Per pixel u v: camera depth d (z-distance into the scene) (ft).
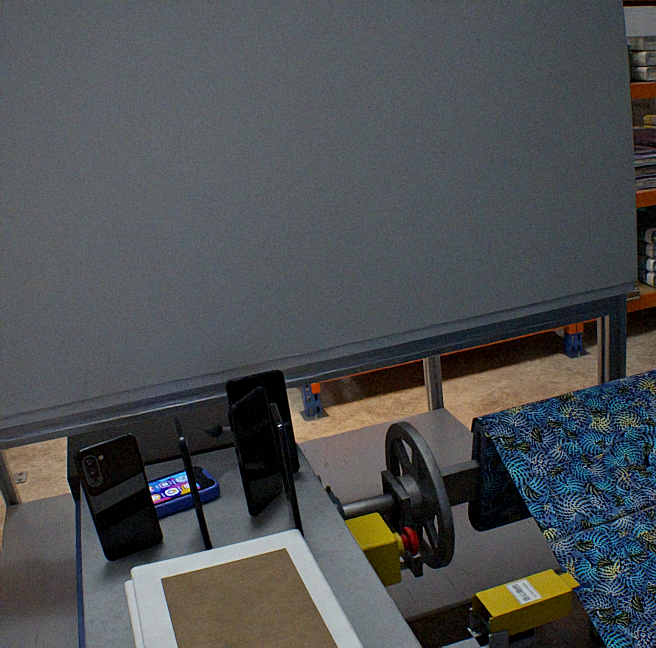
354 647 2.094
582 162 3.942
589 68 3.791
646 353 9.927
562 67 3.750
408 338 3.996
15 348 3.450
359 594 2.463
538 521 3.060
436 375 7.495
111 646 2.326
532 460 3.257
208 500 3.131
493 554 5.301
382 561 2.957
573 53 3.743
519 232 3.964
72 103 3.199
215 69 3.319
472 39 3.584
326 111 3.510
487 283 4.002
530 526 5.550
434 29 3.520
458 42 3.570
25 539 6.145
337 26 3.400
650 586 2.811
